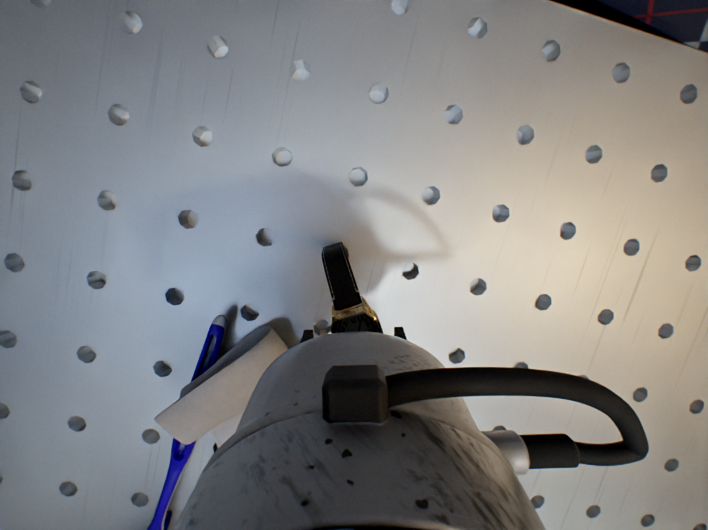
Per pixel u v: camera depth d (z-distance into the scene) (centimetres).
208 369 19.4
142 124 18.8
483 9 19.0
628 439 8.1
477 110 19.8
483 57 19.4
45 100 18.3
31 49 17.9
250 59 18.6
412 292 21.4
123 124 19.9
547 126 20.2
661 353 23.3
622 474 24.7
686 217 21.7
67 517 22.5
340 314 14.9
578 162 20.7
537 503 25.1
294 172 19.8
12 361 20.6
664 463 24.8
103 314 20.4
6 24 17.6
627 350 23.0
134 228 19.7
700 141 21.0
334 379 5.6
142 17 18.0
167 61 18.4
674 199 21.5
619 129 20.5
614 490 24.9
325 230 20.4
